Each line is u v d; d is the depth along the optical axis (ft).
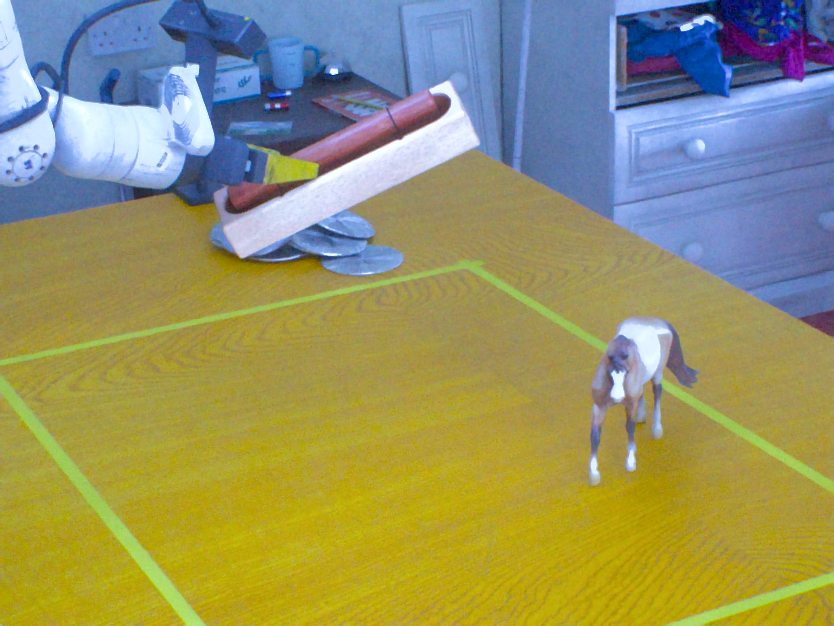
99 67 13.478
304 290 7.621
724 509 5.857
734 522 5.781
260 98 13.517
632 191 13.861
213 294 7.613
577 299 7.444
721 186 14.216
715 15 14.314
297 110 13.215
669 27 13.724
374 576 5.555
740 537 5.696
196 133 5.760
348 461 6.234
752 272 14.632
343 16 14.203
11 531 5.872
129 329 7.311
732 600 5.371
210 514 5.932
